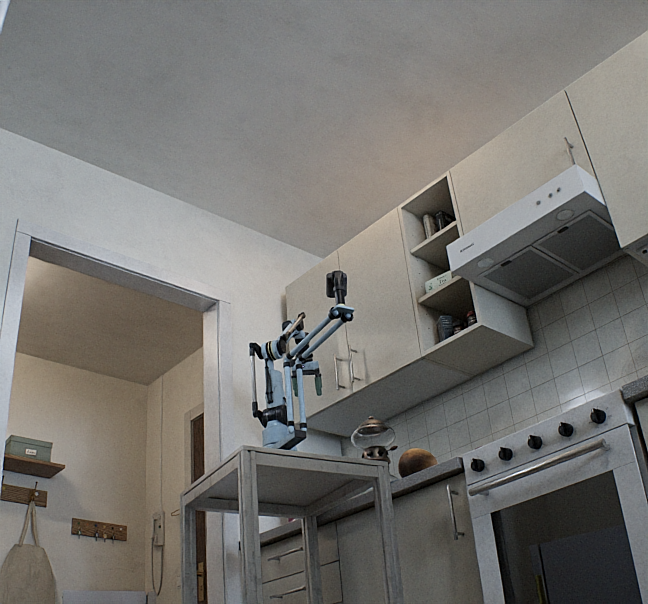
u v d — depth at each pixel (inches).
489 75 121.20
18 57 109.15
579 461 77.36
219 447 124.19
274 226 152.55
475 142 135.32
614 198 95.54
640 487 71.24
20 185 119.53
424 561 91.07
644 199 91.97
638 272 104.58
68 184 126.35
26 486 175.12
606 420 76.54
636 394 74.37
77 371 198.46
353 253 134.42
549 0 108.32
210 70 115.81
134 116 122.75
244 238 150.15
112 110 121.04
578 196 94.24
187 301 136.87
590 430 77.67
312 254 162.20
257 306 144.39
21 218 117.07
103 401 199.92
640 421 74.70
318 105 124.50
